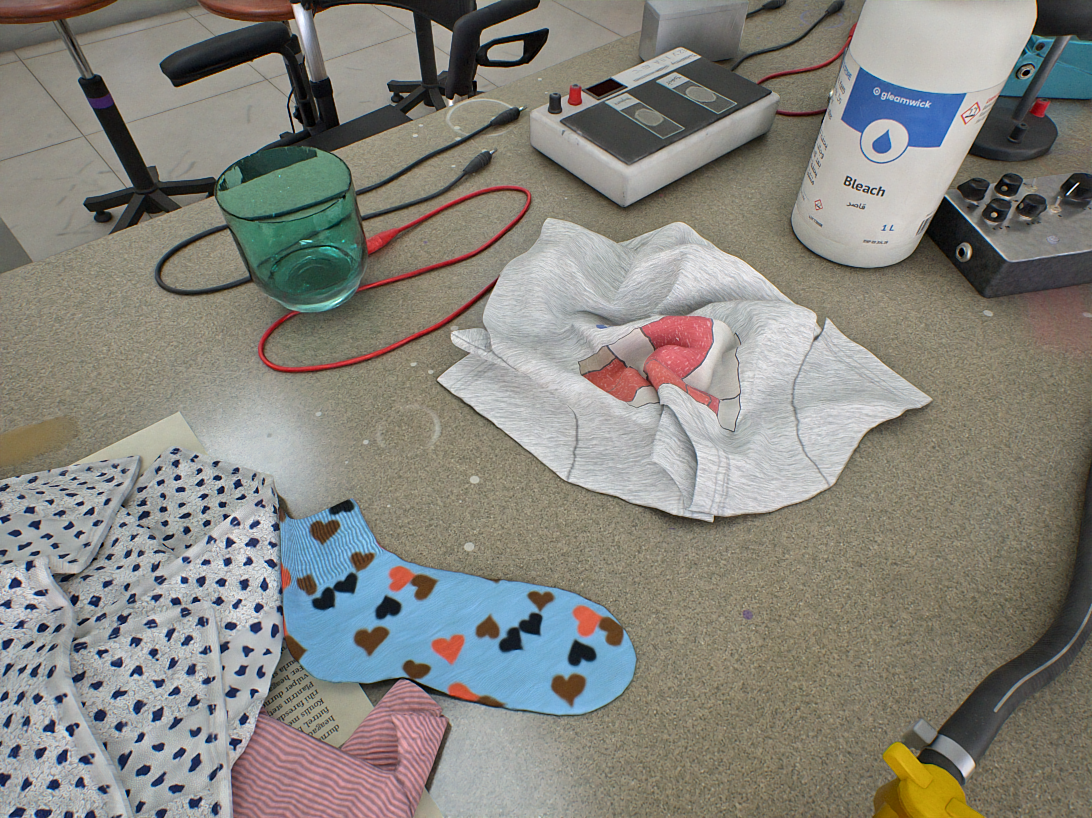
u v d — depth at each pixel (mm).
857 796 333
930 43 440
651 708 355
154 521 414
